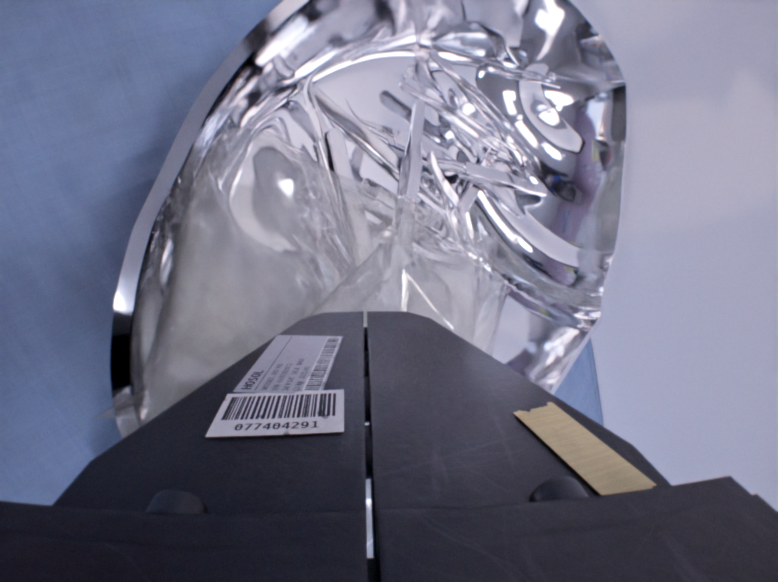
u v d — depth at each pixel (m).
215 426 0.053
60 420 0.156
